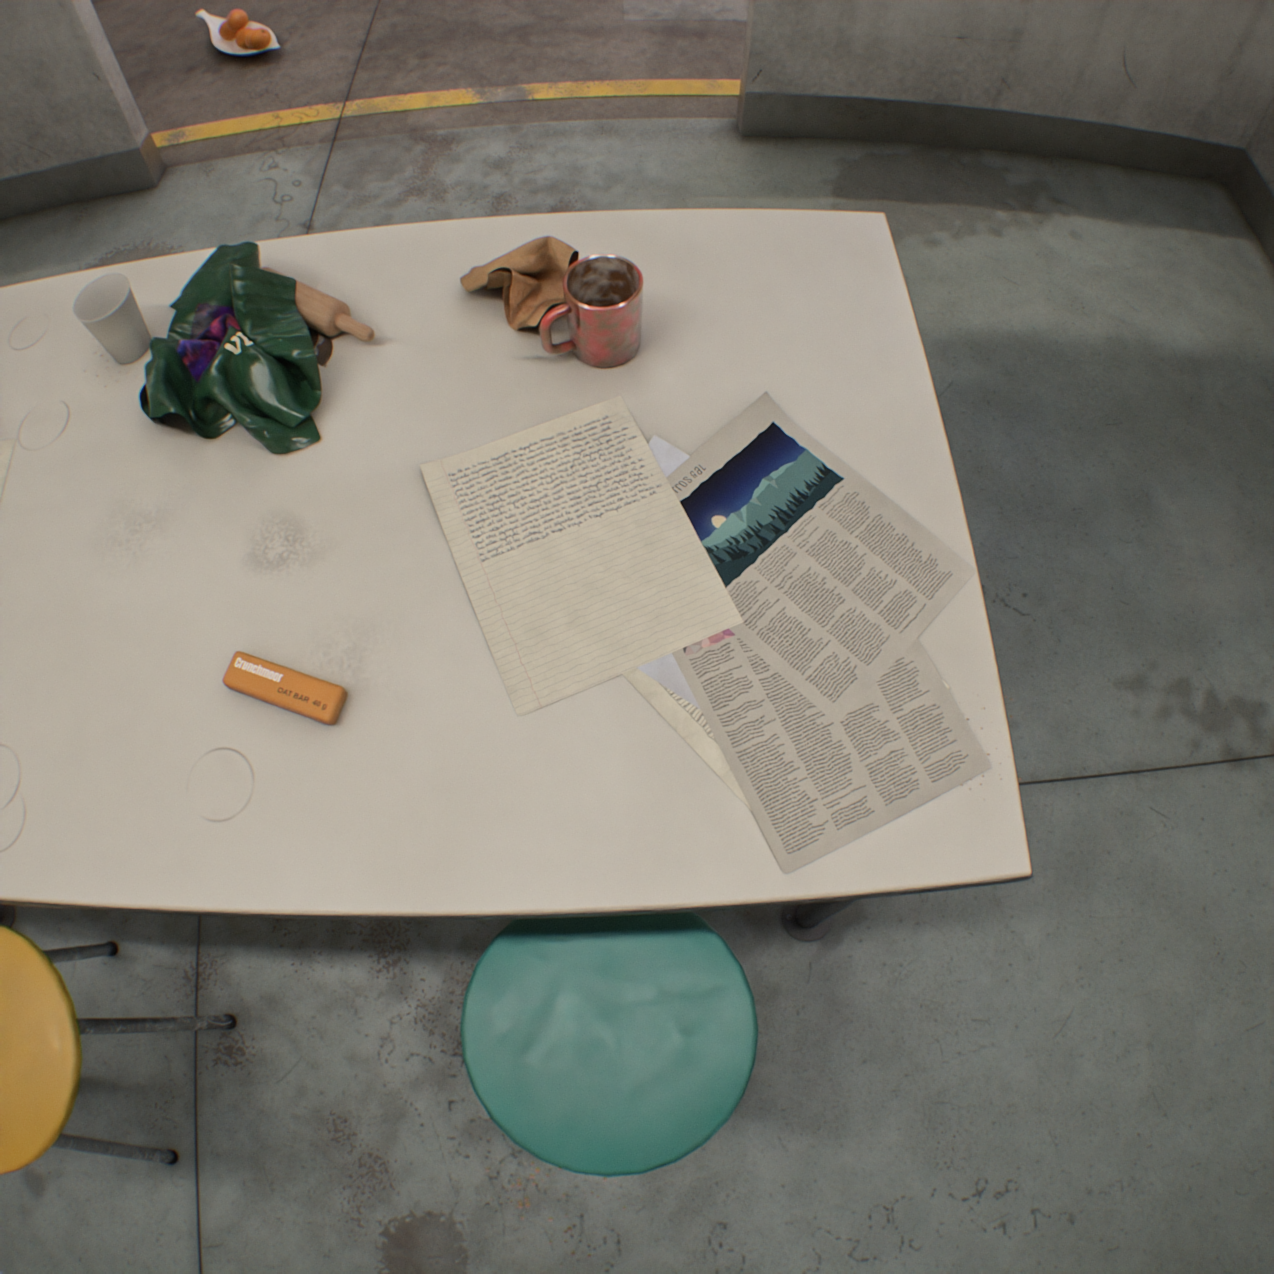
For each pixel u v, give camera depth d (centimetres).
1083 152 223.6
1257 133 209.6
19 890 70.8
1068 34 188.8
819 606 84.5
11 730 76.8
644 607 83.9
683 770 78.3
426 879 73.7
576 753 78.6
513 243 102.5
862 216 106.5
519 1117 91.5
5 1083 87.6
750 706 80.5
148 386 84.5
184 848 73.5
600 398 93.4
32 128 185.7
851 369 96.2
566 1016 96.2
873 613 84.4
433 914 72.9
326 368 94.5
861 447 92.1
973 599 85.7
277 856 73.8
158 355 84.6
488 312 97.9
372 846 74.6
